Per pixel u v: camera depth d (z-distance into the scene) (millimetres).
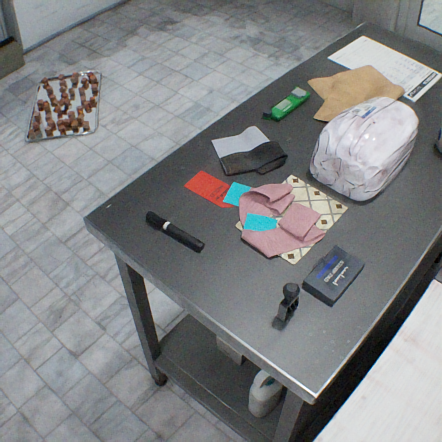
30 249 2082
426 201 1100
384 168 1052
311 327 902
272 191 1085
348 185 1081
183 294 950
